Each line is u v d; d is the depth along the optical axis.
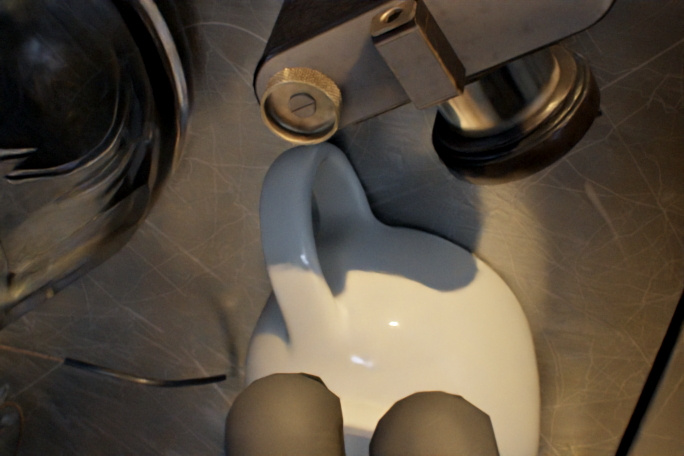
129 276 0.350
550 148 0.211
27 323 0.388
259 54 0.268
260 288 0.336
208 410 0.397
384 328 0.253
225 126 0.289
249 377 0.280
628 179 0.266
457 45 0.184
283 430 0.090
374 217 0.291
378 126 0.275
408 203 0.292
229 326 0.355
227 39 0.268
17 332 0.395
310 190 0.253
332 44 0.190
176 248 0.333
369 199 0.295
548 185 0.274
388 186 0.290
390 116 0.272
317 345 0.254
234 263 0.331
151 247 0.336
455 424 0.083
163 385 0.343
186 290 0.347
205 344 0.366
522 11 0.176
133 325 0.370
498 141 0.213
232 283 0.338
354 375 0.253
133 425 0.422
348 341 0.253
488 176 0.219
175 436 0.419
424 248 0.281
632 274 0.289
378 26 0.175
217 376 0.362
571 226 0.282
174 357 0.378
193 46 0.272
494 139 0.215
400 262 0.270
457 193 0.285
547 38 0.179
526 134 0.211
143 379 0.341
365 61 0.191
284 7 0.213
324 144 0.269
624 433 0.365
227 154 0.297
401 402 0.087
